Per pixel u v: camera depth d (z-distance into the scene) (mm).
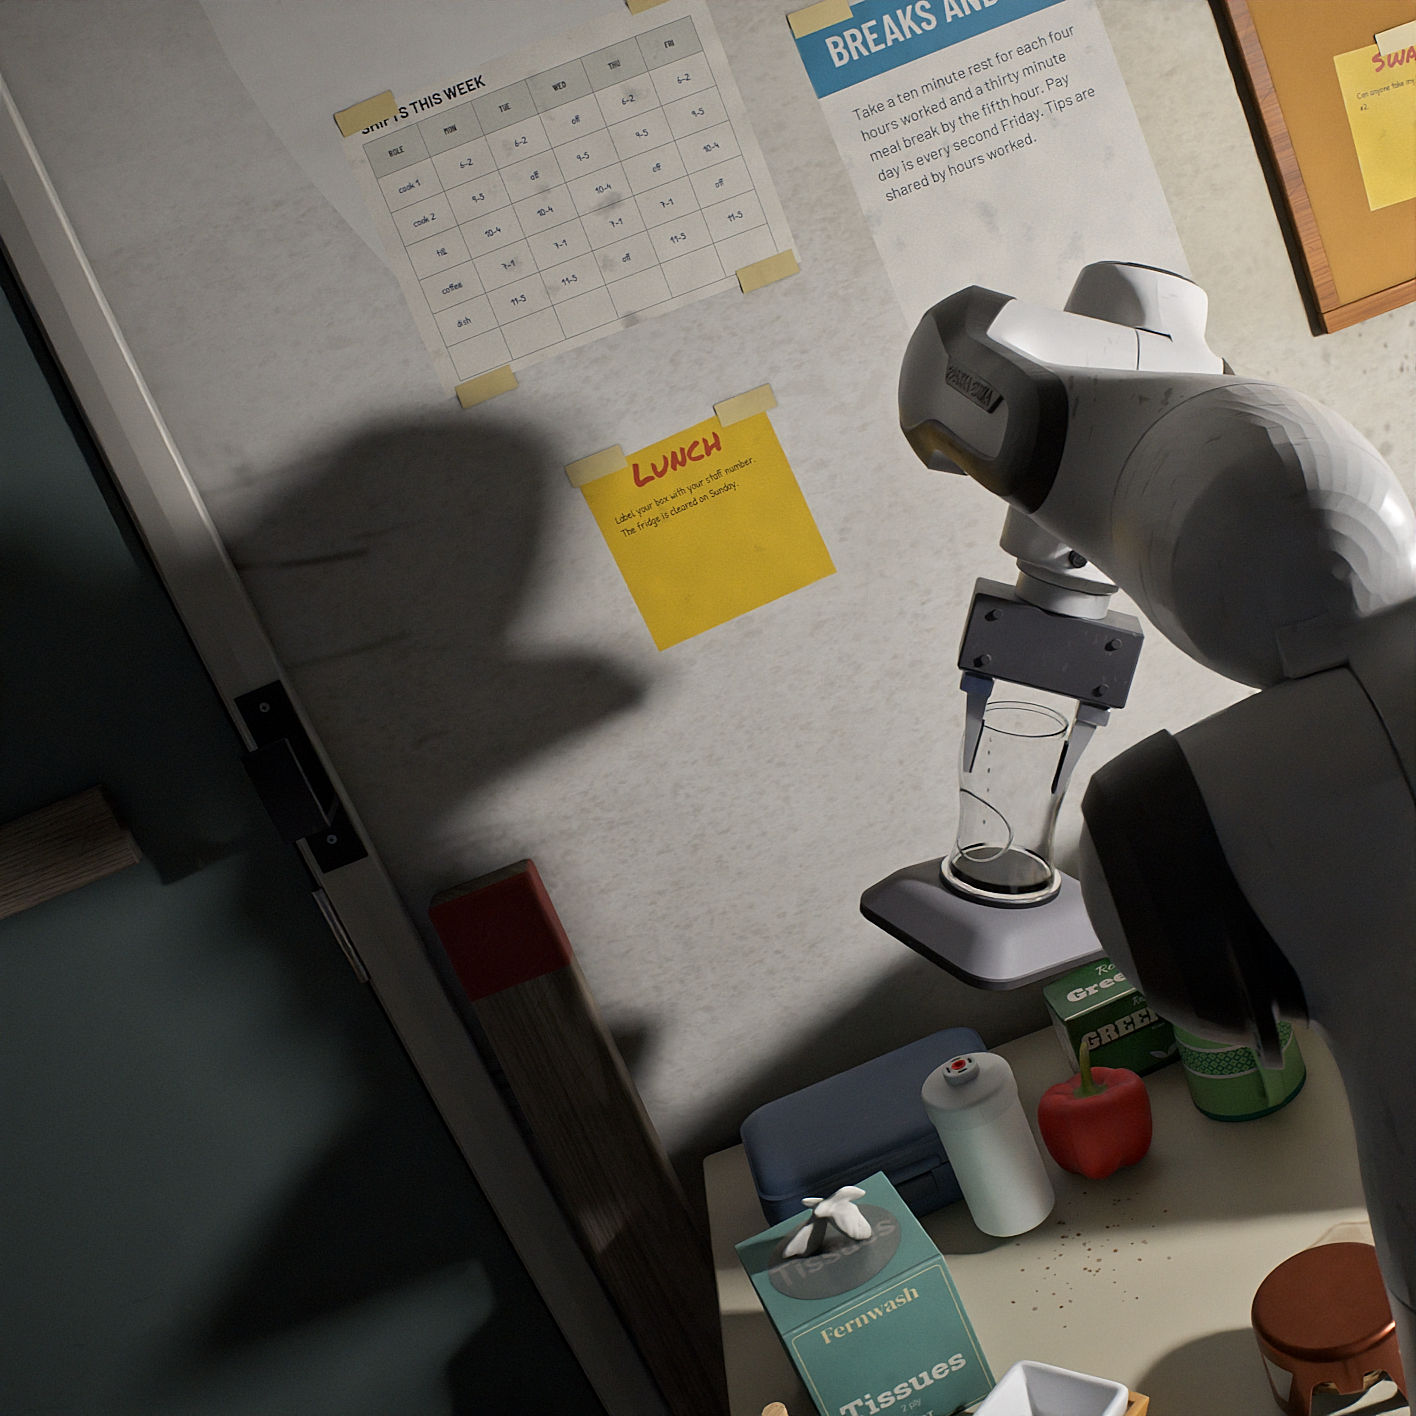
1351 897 558
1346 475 601
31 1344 1610
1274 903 564
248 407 1329
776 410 1352
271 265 1294
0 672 1389
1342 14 1257
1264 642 613
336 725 1417
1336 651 599
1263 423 632
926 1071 1405
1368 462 611
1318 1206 1197
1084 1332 1181
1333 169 1297
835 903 1493
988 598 1053
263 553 1367
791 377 1344
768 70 1267
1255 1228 1204
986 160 1295
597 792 1448
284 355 1317
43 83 1239
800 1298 1135
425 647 1400
